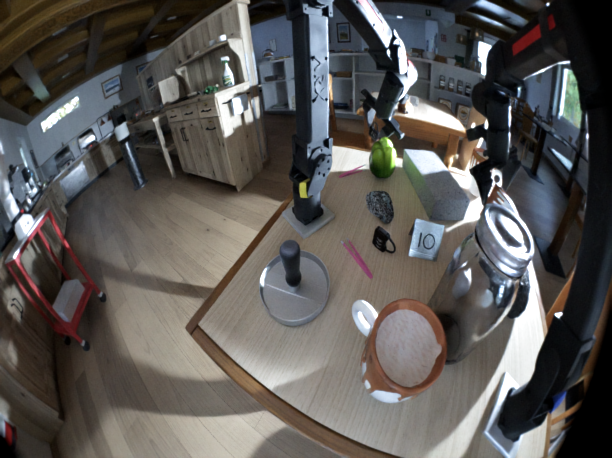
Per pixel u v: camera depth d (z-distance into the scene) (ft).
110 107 14.465
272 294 1.025
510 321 0.525
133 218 6.917
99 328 3.295
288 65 11.907
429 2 10.729
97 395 2.076
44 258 3.404
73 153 11.751
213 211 6.291
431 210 1.188
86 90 11.475
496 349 0.486
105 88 13.324
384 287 0.957
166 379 2.663
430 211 1.203
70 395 1.771
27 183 4.192
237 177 6.710
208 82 7.115
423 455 0.356
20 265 1.309
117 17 7.000
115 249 5.586
